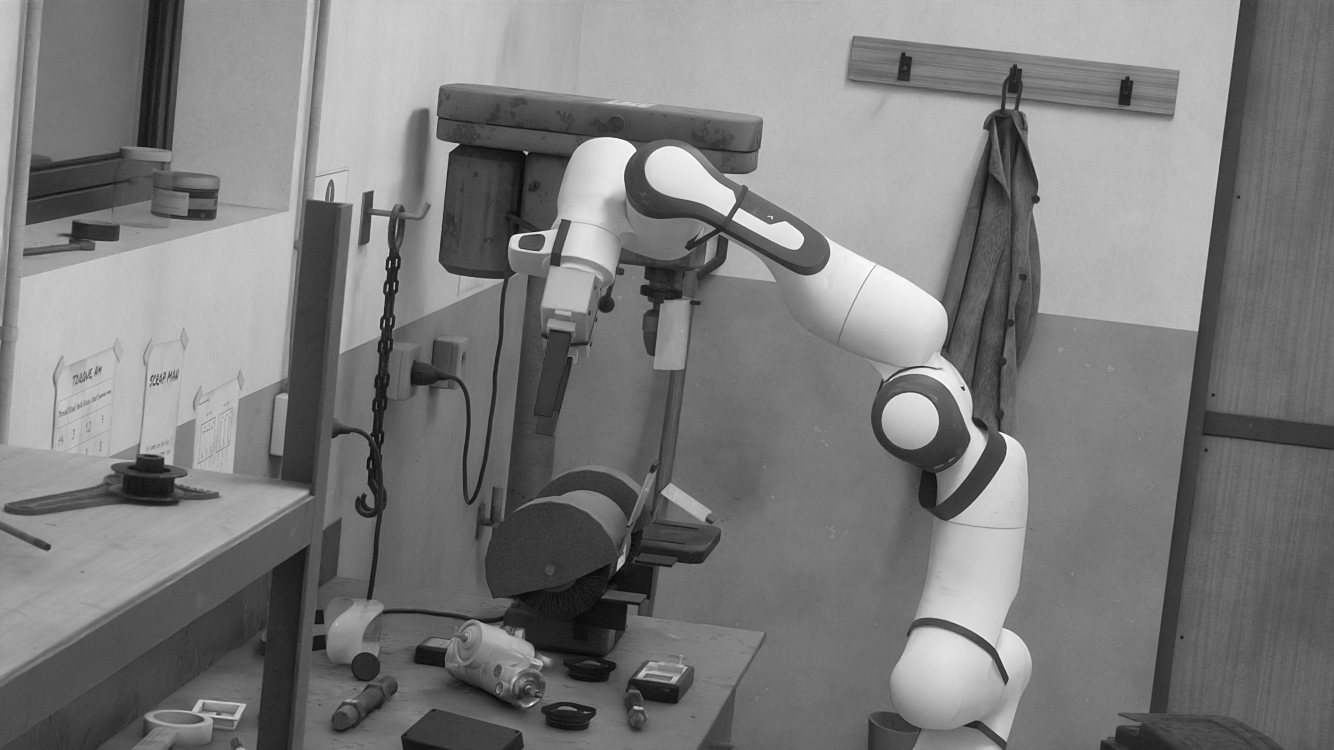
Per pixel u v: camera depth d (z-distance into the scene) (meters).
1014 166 6.449
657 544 5.149
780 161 6.638
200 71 4.470
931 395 3.832
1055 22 6.531
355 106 4.787
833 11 6.588
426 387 5.548
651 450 6.744
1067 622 6.671
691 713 4.249
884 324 3.883
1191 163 6.528
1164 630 6.978
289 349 4.548
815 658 6.749
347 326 4.909
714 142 5.065
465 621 4.666
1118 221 6.561
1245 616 7.010
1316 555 6.975
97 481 2.673
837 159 6.622
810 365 6.679
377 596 4.774
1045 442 6.633
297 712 2.768
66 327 3.573
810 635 6.745
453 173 5.193
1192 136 6.522
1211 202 6.532
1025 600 6.677
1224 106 6.506
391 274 4.924
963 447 3.859
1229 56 6.494
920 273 6.627
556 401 3.906
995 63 6.537
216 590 2.455
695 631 4.764
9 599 2.201
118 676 3.814
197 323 4.090
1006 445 3.892
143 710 3.937
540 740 4.023
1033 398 6.626
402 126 5.115
